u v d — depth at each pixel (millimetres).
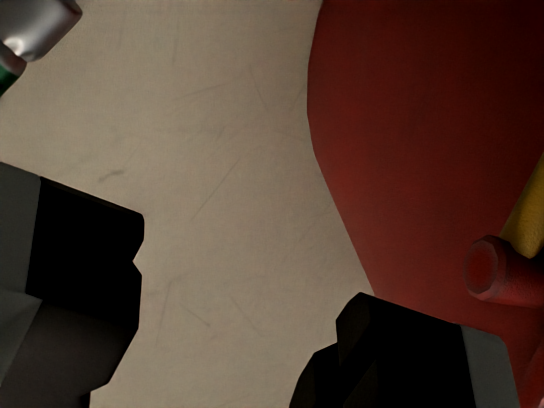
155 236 330
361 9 292
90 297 121
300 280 354
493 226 234
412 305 263
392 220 270
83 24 294
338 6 303
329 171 314
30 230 124
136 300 123
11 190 126
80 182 314
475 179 241
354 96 290
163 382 354
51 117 303
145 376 351
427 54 266
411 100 267
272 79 320
